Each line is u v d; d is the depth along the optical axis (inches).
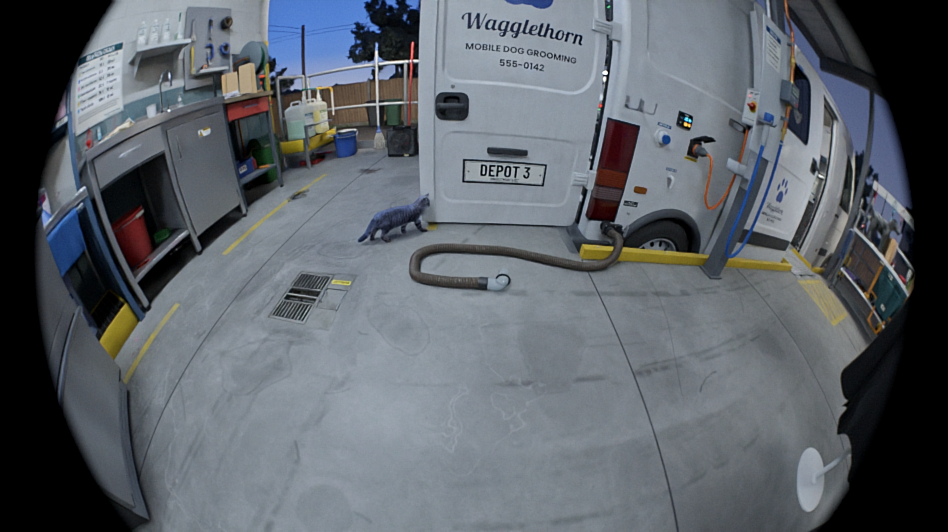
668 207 50.81
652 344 30.35
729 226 38.20
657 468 16.61
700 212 50.77
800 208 40.60
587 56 36.44
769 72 17.62
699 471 14.73
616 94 39.13
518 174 49.22
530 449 20.21
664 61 33.39
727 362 25.88
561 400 24.56
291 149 86.97
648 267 45.93
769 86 19.16
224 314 28.79
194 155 33.80
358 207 60.74
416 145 104.02
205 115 34.10
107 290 17.31
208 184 40.13
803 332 26.49
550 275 42.54
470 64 37.63
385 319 32.85
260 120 73.96
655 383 25.25
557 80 39.40
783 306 34.54
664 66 33.91
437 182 49.56
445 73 38.15
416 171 85.97
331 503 13.85
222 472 11.78
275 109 331.35
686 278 43.34
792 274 46.88
